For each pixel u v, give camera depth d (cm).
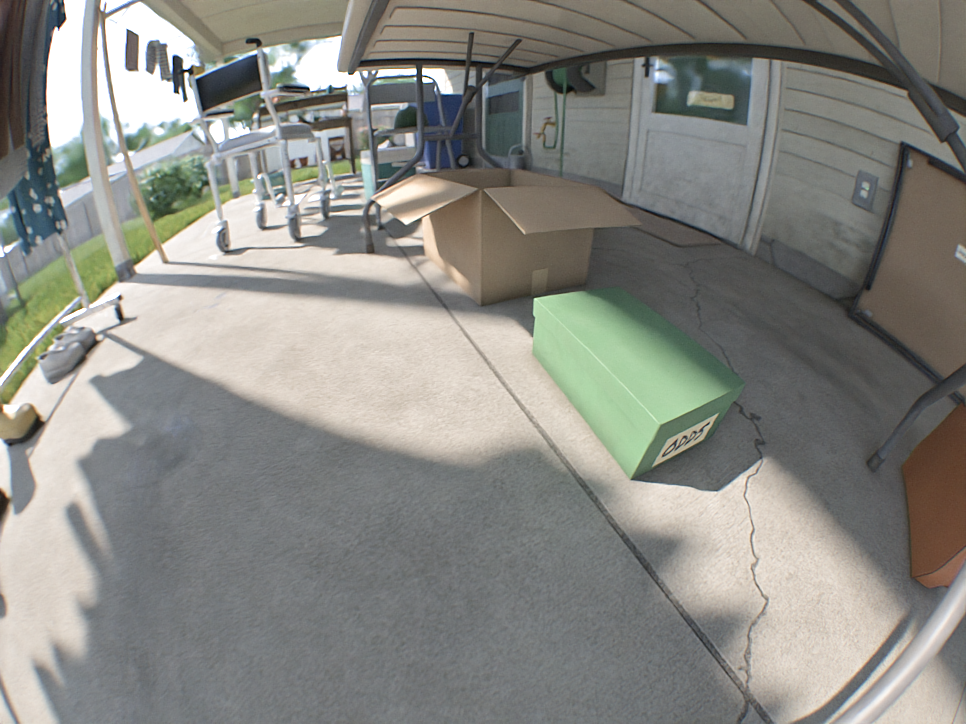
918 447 28.8
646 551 33.3
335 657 23.2
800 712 10.8
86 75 48.9
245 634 22.8
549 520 37.9
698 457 44.2
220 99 93.2
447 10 45.8
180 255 149.3
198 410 50.5
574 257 87.0
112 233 109.7
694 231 158.7
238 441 45.7
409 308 81.4
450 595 30.3
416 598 29.8
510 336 71.2
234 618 23.9
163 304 91.8
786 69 79.1
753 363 63.3
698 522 35.5
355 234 140.2
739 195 133.8
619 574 31.4
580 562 33.1
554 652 24.8
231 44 245.2
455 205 78.9
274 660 21.3
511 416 52.6
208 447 43.9
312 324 75.8
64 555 18.9
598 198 72.3
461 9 46.2
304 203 234.8
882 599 16.1
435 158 383.9
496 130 331.4
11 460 24.8
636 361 44.3
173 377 58.0
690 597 27.6
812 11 14.2
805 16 16.4
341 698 19.6
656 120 162.0
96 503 29.1
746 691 16.2
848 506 30.8
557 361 56.7
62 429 38.8
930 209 42.2
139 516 30.6
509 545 35.4
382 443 47.7
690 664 21.1
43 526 19.9
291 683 19.7
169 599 22.8
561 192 70.2
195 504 35.0
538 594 30.3
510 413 53.1
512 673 23.2
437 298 85.6
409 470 44.0
